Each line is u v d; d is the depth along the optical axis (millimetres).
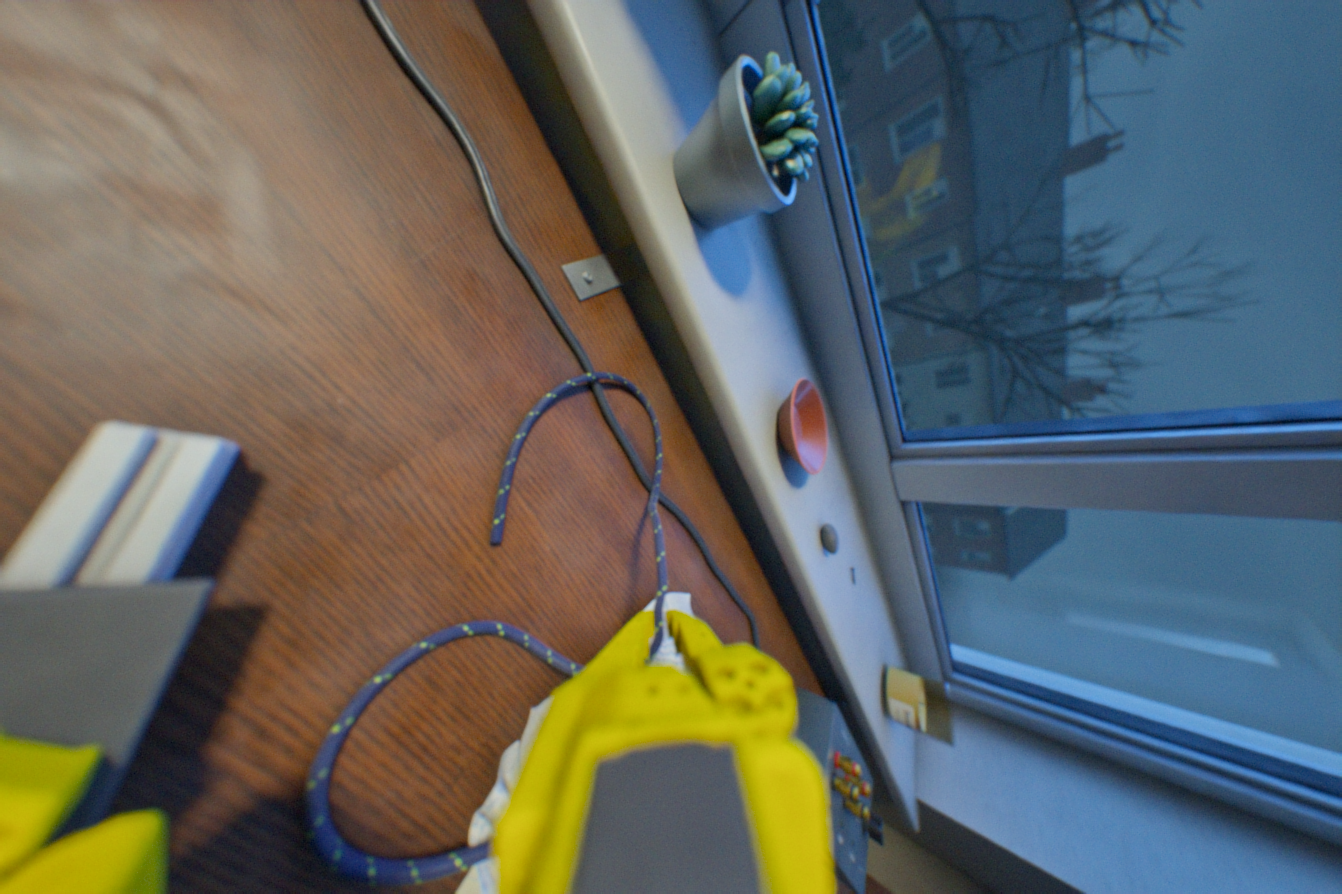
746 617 327
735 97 166
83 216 91
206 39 111
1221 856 418
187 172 105
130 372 94
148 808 89
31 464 83
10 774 61
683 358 289
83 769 68
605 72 174
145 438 84
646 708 72
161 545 84
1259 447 264
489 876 128
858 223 329
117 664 75
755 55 281
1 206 83
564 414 198
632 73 191
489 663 154
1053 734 544
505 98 191
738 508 371
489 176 179
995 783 540
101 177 94
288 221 121
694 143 194
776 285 329
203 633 98
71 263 89
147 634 79
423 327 148
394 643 130
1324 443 245
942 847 633
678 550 261
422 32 161
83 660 73
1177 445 287
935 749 600
